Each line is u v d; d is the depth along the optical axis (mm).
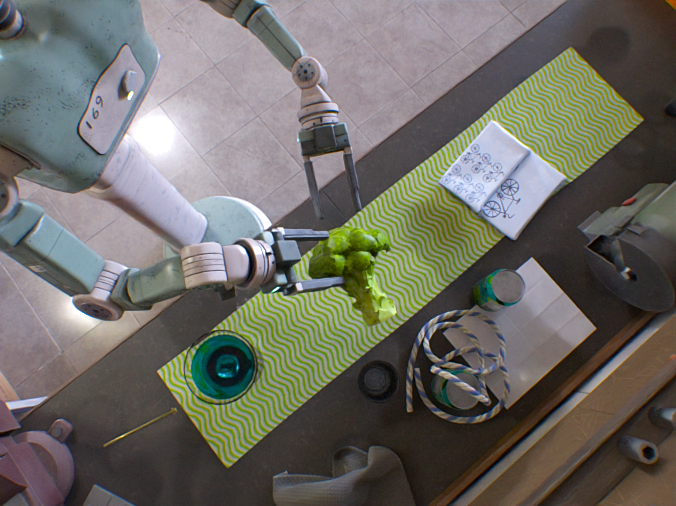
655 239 774
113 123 661
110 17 571
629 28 1080
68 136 579
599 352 926
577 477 525
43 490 828
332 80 2001
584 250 980
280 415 915
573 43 1073
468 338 944
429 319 952
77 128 589
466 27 2051
